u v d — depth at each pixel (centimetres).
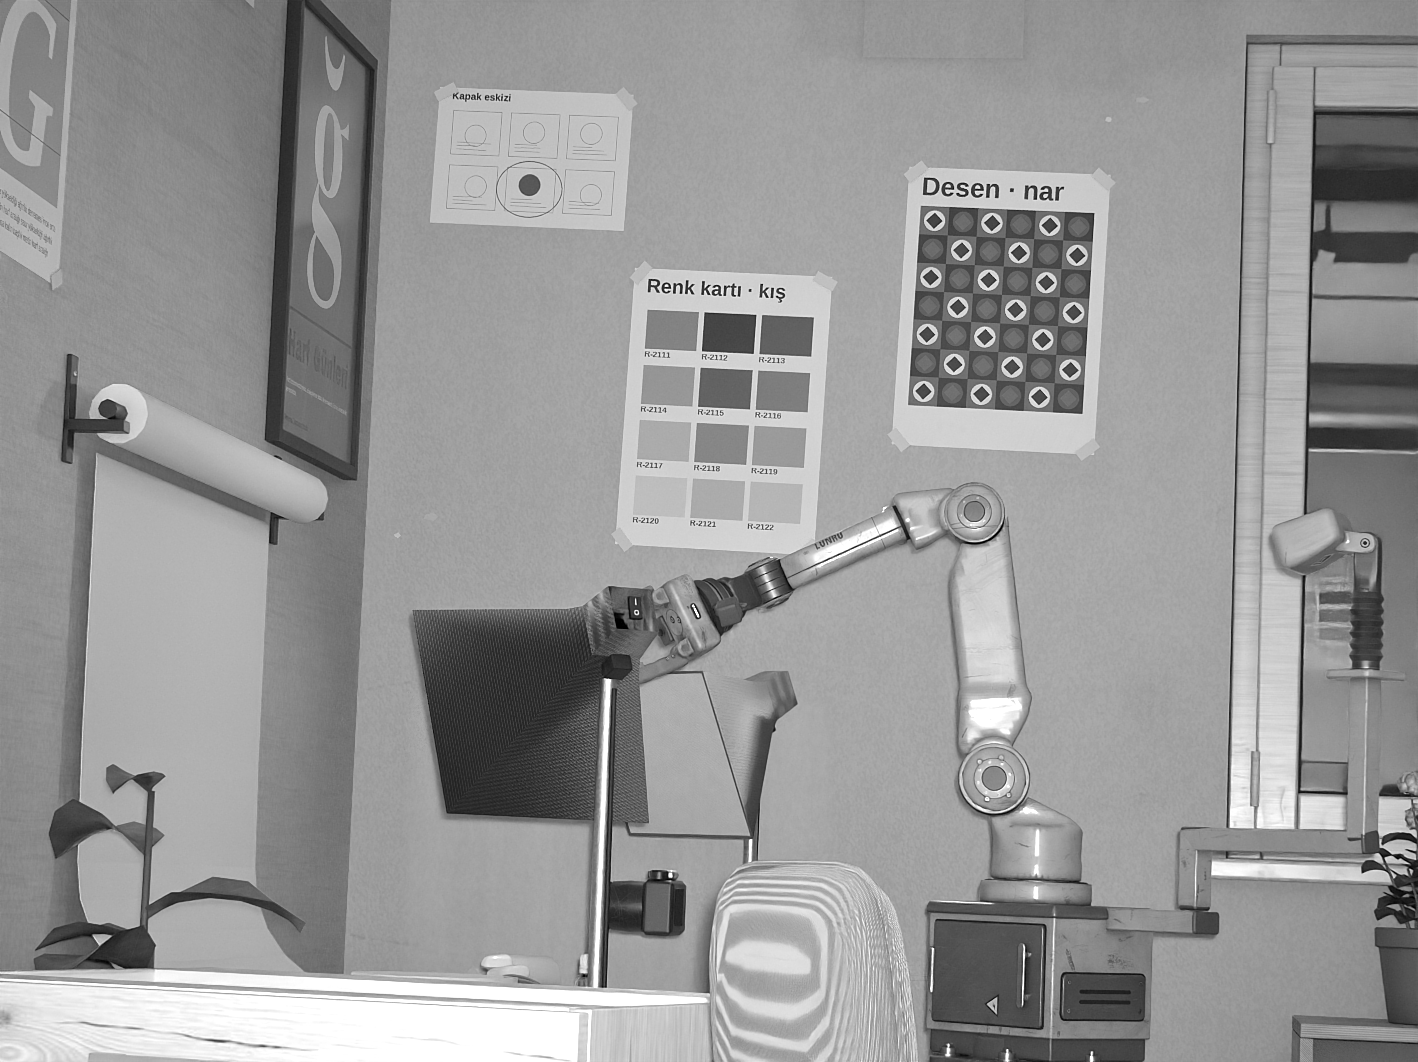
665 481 529.5
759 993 217.9
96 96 399.5
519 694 364.2
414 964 527.1
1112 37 527.7
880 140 530.7
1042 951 381.2
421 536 533.6
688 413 530.1
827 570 395.9
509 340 535.0
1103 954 385.4
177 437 406.0
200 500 439.8
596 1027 252.5
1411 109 525.1
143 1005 263.4
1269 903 511.6
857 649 523.2
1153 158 525.0
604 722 361.1
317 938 511.8
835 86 532.4
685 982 521.5
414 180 539.5
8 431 372.8
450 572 532.5
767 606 397.8
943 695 520.9
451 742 367.5
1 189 368.4
